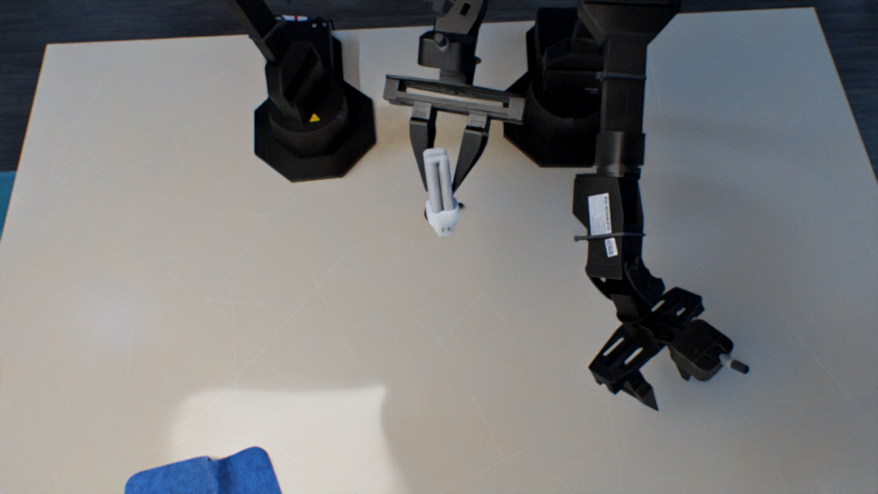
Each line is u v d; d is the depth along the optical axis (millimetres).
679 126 1080
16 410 910
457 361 929
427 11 2218
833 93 1103
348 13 2219
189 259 997
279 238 1009
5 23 2220
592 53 908
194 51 1155
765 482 860
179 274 987
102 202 1038
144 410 907
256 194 1040
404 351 936
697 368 619
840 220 1009
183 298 972
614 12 654
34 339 950
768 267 980
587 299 963
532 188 1038
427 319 954
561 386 913
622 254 650
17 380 926
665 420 893
